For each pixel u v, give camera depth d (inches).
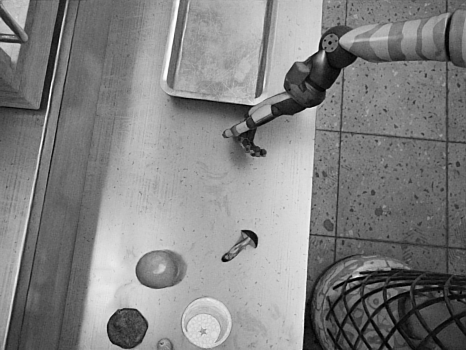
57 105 23.09
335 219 63.71
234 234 28.00
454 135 66.21
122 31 30.69
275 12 29.27
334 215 63.82
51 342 25.38
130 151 29.03
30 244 21.45
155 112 29.55
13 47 19.15
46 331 24.49
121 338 26.29
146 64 30.22
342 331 48.90
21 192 21.31
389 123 66.54
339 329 49.44
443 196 64.41
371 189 64.58
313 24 30.84
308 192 28.54
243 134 26.87
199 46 30.32
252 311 27.09
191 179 28.68
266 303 27.19
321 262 62.53
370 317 42.32
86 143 28.15
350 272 55.49
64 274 26.44
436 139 66.08
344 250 62.86
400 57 21.20
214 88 29.73
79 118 26.49
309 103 24.52
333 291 54.18
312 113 29.57
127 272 27.52
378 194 64.44
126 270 27.55
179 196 28.46
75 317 26.99
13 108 22.13
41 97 22.25
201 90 29.70
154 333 26.83
